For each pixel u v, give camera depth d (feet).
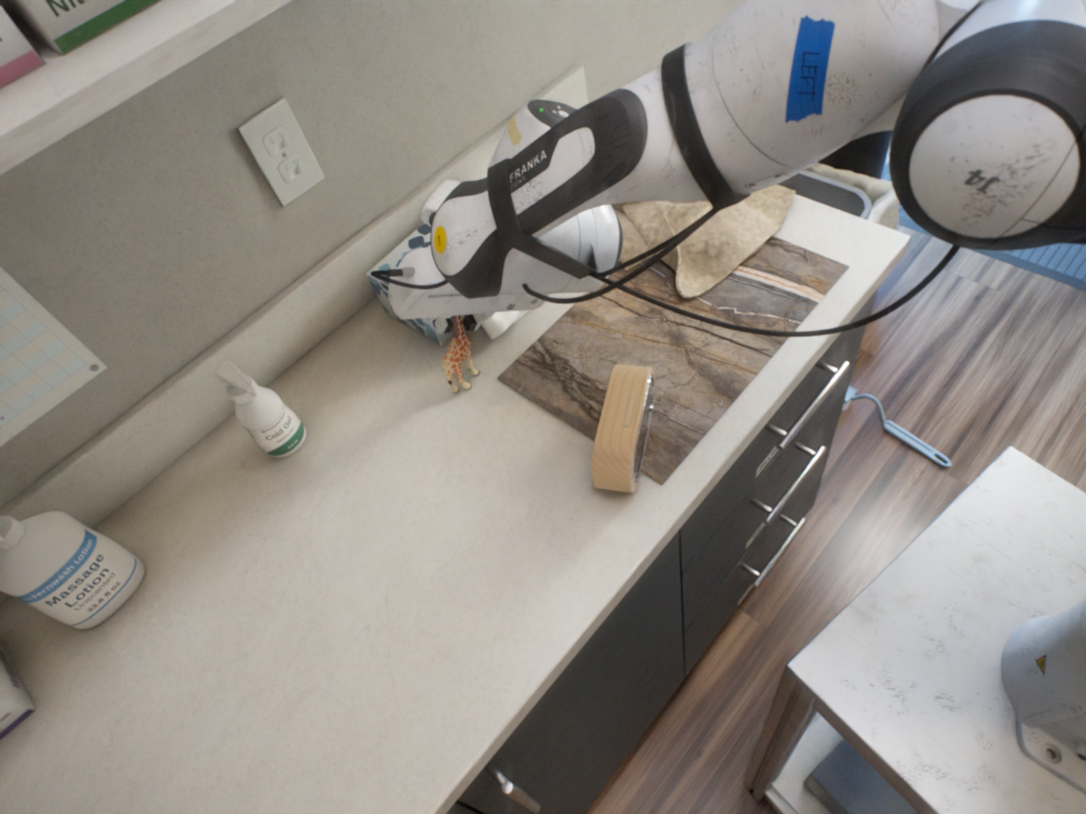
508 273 2.002
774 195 3.450
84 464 2.856
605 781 4.423
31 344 2.539
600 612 2.469
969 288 6.715
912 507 5.576
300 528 2.859
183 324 2.954
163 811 2.317
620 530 2.624
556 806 3.729
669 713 5.003
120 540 2.972
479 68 3.461
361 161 3.216
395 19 3.006
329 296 3.363
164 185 2.635
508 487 2.810
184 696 2.532
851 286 3.113
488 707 2.337
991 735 2.240
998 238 1.114
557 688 2.747
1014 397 5.981
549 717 2.854
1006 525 2.611
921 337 6.484
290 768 2.329
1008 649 2.346
